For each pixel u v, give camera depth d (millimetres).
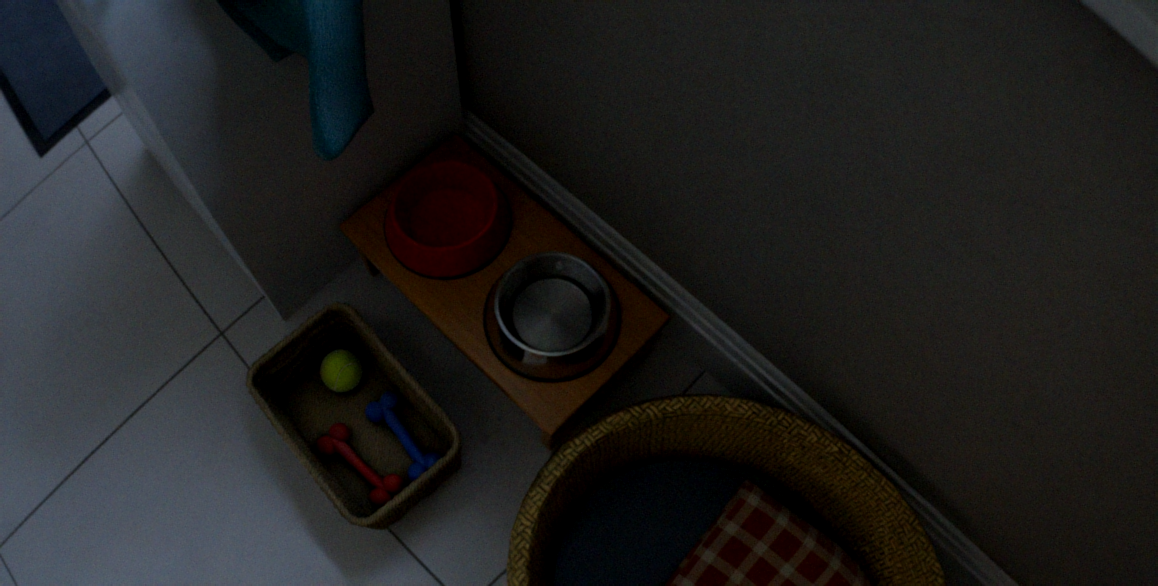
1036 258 582
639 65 837
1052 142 497
